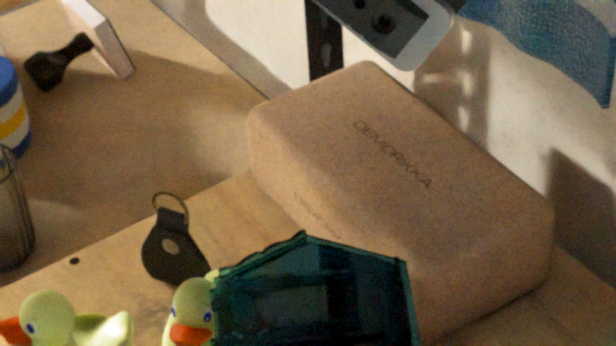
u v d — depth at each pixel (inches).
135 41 53.09
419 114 37.19
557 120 37.80
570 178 38.49
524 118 39.18
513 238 33.46
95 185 46.17
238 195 39.38
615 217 37.43
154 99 49.94
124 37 53.36
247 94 49.86
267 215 38.61
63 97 50.37
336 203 34.82
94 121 49.08
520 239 33.60
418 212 33.97
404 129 36.69
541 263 34.82
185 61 51.79
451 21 13.28
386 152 35.94
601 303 35.11
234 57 55.51
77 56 50.62
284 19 49.95
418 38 13.42
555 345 34.05
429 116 37.09
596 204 37.94
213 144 47.60
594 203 38.01
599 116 36.06
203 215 38.77
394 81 38.56
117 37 49.76
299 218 37.42
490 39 38.92
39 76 49.57
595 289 35.53
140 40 53.13
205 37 57.25
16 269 43.06
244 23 53.18
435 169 35.27
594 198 37.90
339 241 35.54
